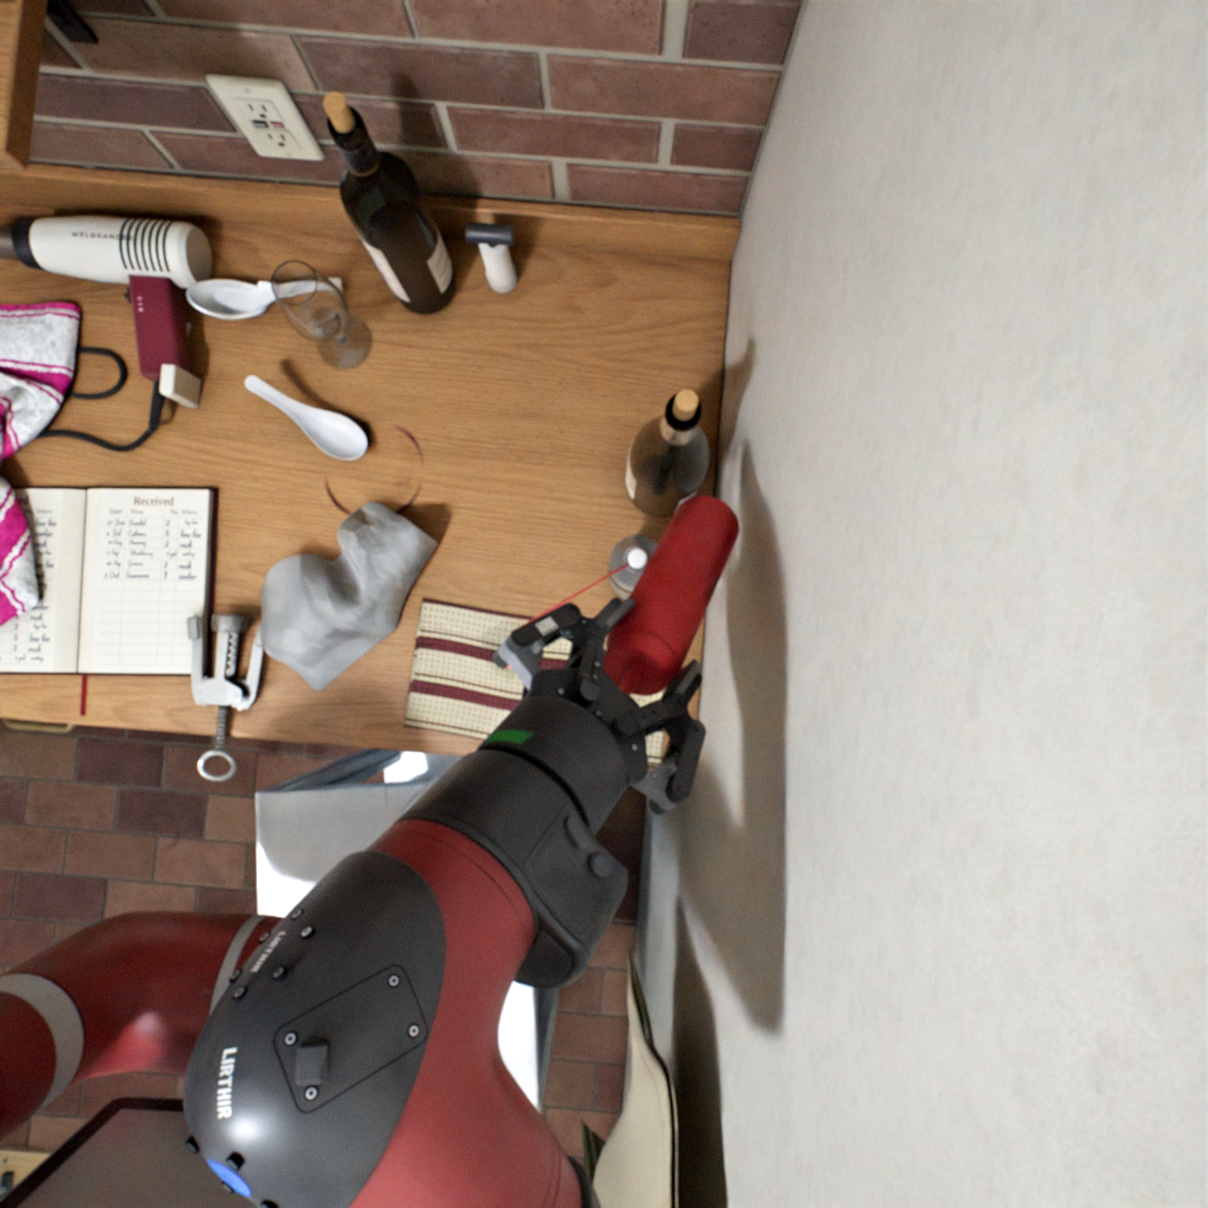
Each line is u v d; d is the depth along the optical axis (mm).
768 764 526
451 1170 282
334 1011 272
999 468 235
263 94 738
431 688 923
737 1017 560
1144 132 179
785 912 448
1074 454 196
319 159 833
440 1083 285
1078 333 198
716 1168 593
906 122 345
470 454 943
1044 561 206
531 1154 310
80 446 945
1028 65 237
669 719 496
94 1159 585
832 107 490
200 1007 682
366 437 945
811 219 526
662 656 514
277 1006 272
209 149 844
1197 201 160
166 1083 1771
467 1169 286
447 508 940
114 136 835
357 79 718
